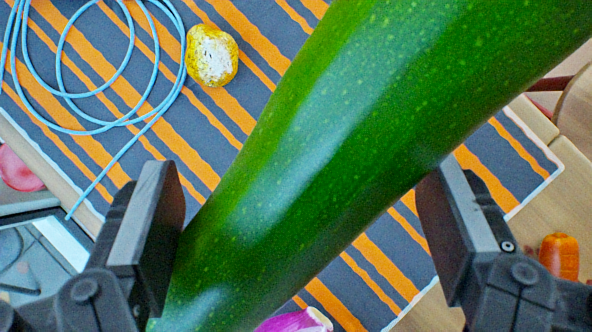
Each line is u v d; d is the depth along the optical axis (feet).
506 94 0.291
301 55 0.327
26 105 1.236
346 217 0.329
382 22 0.274
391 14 0.271
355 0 0.292
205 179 1.223
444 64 0.267
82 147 1.241
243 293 0.355
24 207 2.183
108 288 0.275
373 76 0.279
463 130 0.304
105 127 1.217
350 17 0.290
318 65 0.302
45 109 1.244
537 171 1.171
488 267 0.301
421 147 0.301
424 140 0.297
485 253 0.297
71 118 1.241
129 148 1.230
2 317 0.261
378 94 0.281
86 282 0.273
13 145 1.255
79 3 1.231
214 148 1.219
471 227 0.312
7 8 1.244
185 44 1.206
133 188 0.371
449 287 0.338
